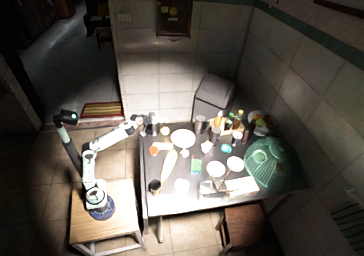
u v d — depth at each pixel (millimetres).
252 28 1843
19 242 1514
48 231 1597
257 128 1508
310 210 1290
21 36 4108
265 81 1742
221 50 2054
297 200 1422
